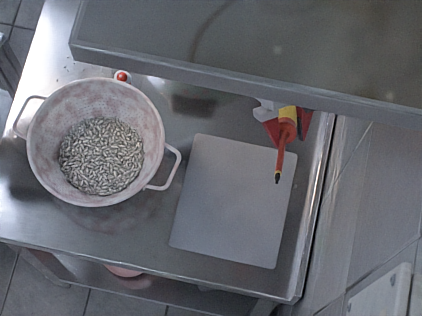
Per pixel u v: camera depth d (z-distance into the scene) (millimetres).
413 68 454
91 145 1155
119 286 1586
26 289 1725
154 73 471
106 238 1143
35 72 1221
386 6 466
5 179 1169
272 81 452
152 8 465
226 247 1138
